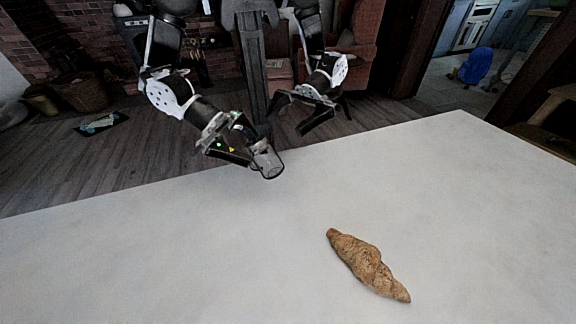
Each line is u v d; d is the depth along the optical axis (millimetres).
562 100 1213
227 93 2804
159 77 342
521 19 3753
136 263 385
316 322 312
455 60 3617
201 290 348
